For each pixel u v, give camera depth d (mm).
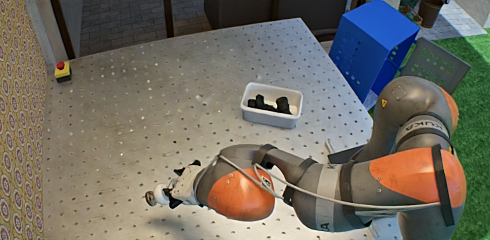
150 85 1544
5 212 822
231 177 730
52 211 1135
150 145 1342
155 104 1474
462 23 3553
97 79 1560
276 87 1449
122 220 1139
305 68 1648
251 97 1510
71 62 1635
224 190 726
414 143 744
